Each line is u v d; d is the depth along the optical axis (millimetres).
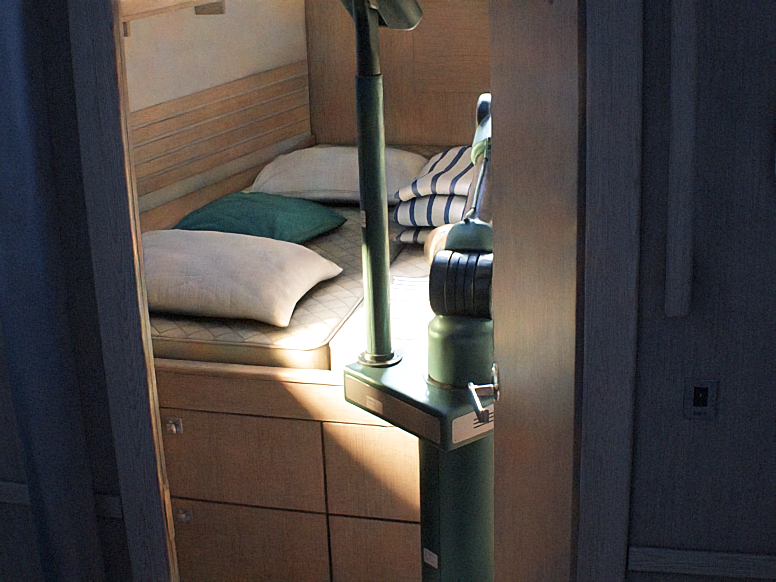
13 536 1855
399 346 2855
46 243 1570
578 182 1487
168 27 3989
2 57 1476
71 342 1643
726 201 1433
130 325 1665
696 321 1488
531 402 1861
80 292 1683
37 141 1530
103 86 1563
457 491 2467
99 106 1573
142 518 1764
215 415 2958
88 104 1576
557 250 1620
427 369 2511
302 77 4696
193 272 3021
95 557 1727
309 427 2906
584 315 1542
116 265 1641
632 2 1373
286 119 4641
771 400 1496
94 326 1695
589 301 1499
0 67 1479
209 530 3072
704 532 1574
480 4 4483
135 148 3922
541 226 1710
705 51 1383
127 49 3832
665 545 1593
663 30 1388
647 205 1457
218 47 4235
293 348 2897
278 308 2952
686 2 1313
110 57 1547
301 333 2948
